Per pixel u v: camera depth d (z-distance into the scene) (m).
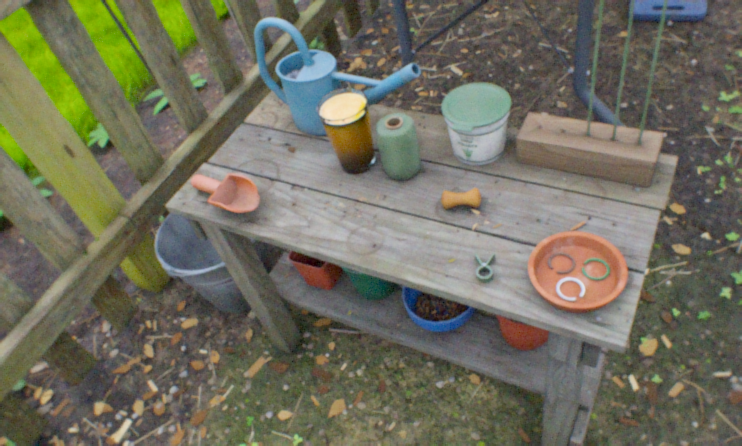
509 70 1.788
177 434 1.178
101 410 1.241
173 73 1.336
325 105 0.879
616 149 0.792
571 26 1.886
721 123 1.482
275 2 1.621
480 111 0.843
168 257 1.278
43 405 1.279
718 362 1.084
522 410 1.088
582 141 0.814
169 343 1.333
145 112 2.022
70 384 1.305
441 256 0.787
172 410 1.218
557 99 1.657
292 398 1.187
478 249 0.784
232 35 2.259
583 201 0.807
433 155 0.923
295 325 1.238
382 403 1.145
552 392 0.837
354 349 1.236
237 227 0.894
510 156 0.891
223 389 1.226
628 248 0.743
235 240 0.996
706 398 1.042
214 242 1.000
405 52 1.151
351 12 1.979
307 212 0.888
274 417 1.165
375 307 1.121
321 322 1.297
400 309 1.108
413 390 1.152
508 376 0.981
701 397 1.047
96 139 1.909
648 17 1.820
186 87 1.380
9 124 1.070
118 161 1.834
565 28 1.885
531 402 1.095
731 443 0.987
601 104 1.046
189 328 1.350
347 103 0.873
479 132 0.833
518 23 1.946
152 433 1.191
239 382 1.234
